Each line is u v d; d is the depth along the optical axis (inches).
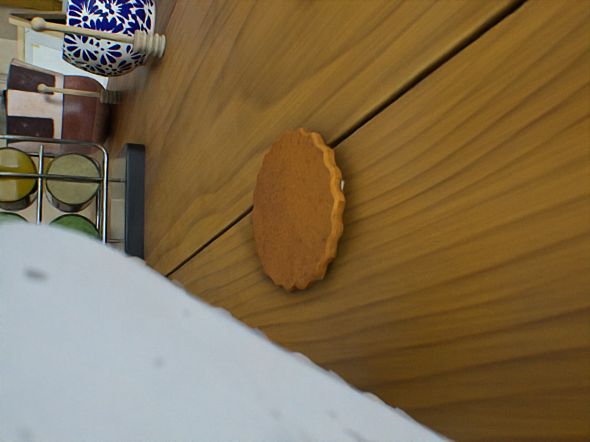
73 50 14.89
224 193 8.98
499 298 3.51
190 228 10.98
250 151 7.91
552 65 3.10
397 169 4.62
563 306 3.02
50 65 91.18
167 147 13.29
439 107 4.11
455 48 3.99
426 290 4.22
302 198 5.77
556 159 3.09
